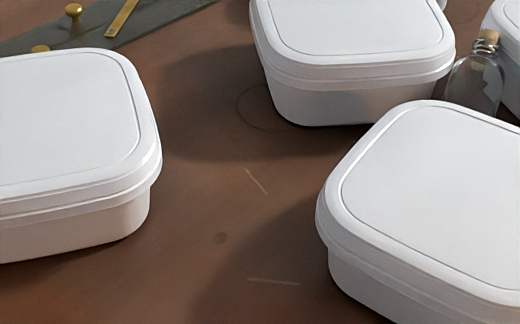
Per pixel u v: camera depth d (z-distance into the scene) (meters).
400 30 0.535
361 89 0.529
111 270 0.451
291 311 0.430
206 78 0.603
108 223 0.447
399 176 0.417
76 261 0.455
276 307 0.432
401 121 0.457
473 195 0.405
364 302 0.426
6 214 0.407
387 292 0.404
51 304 0.431
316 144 0.543
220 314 0.428
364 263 0.388
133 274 0.449
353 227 0.389
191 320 0.424
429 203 0.401
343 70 0.508
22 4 0.686
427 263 0.371
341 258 0.399
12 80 0.479
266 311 0.430
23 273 0.447
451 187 0.410
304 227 0.481
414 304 0.396
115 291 0.439
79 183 0.412
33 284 0.441
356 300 0.437
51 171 0.416
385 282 0.386
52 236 0.439
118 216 0.447
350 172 0.421
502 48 0.546
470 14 0.688
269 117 0.566
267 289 0.442
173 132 0.551
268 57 0.525
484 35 0.544
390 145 0.439
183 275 0.449
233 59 0.625
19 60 0.499
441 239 0.382
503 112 0.577
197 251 0.463
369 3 0.562
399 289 0.382
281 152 0.536
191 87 0.594
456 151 0.434
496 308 0.356
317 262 0.458
